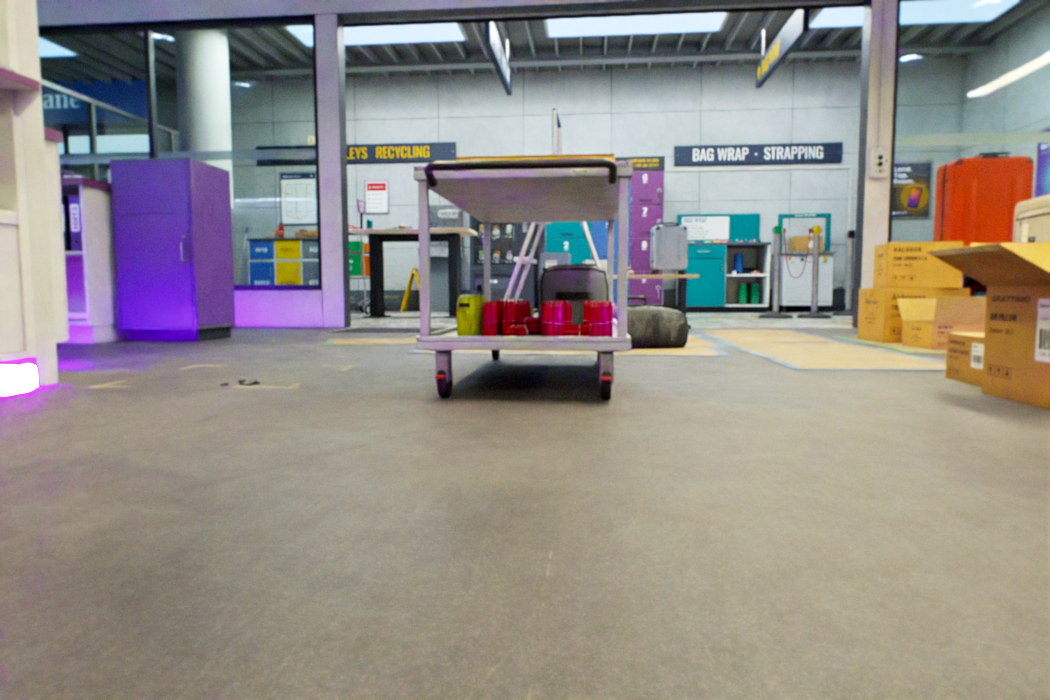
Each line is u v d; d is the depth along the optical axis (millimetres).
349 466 1167
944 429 1462
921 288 3803
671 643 580
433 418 1603
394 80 9762
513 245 9076
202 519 898
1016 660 552
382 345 3748
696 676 530
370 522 885
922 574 719
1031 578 708
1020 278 1752
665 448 1294
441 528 862
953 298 3337
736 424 1522
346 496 997
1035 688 513
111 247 4088
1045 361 1709
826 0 5218
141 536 836
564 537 829
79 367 2701
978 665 545
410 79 9740
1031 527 860
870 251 5207
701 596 669
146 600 663
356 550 789
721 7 5374
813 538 824
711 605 650
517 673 535
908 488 1030
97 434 1434
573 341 1793
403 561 757
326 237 5594
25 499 987
